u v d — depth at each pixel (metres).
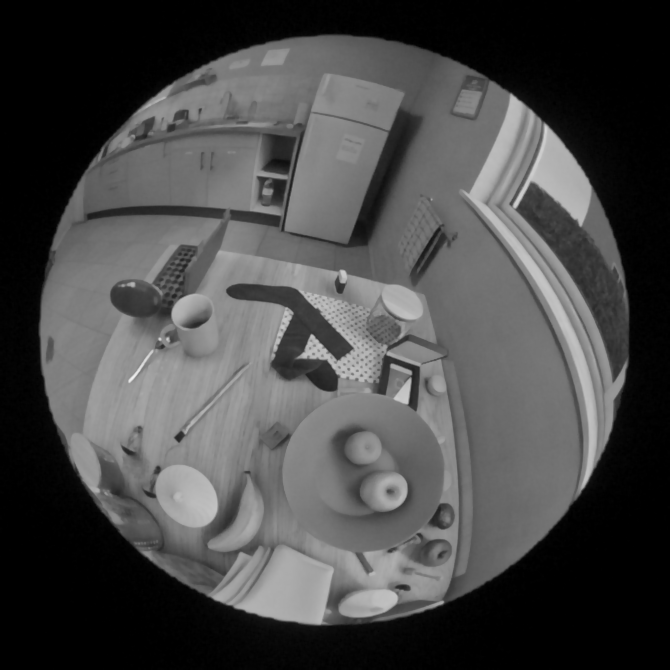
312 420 0.371
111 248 1.447
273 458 0.375
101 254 1.377
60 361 0.766
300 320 0.555
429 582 0.246
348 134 1.320
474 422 0.633
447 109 0.893
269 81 1.247
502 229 0.631
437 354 0.446
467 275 0.801
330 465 0.387
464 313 0.795
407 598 0.213
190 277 0.405
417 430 0.407
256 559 0.224
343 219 1.880
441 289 0.967
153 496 0.242
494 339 0.629
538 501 0.287
